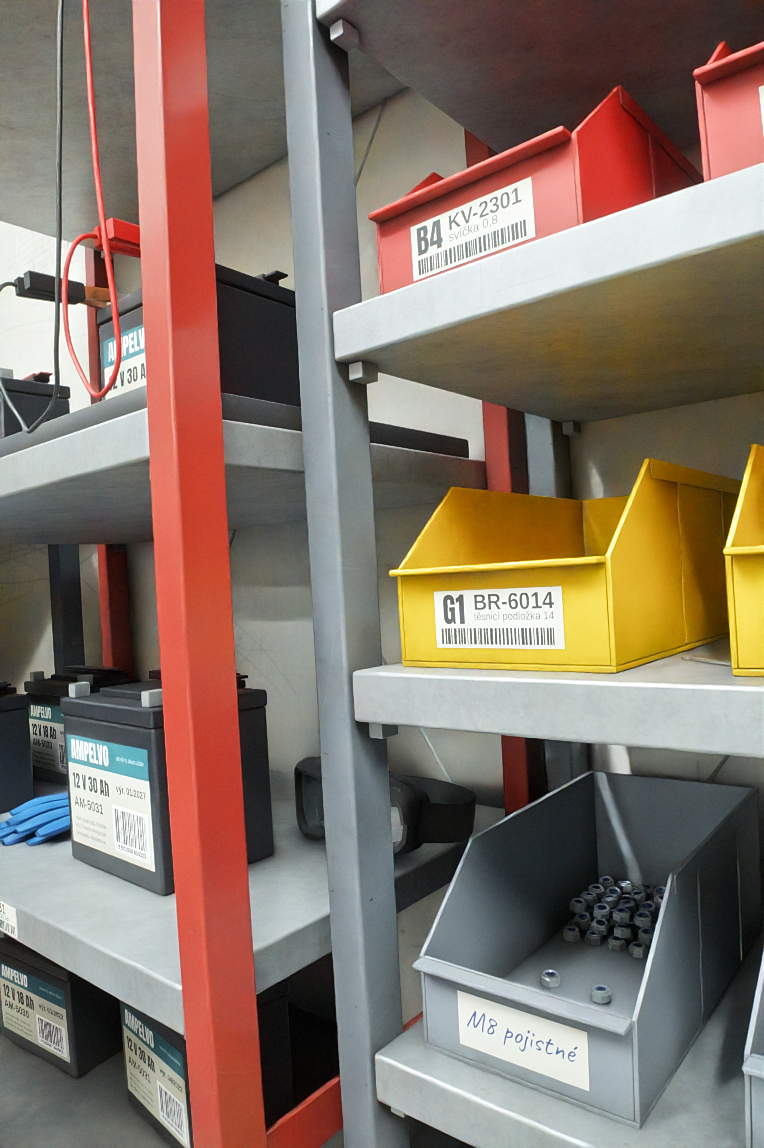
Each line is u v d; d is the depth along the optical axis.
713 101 0.378
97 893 0.662
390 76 0.878
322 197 0.515
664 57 0.569
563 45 0.552
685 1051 0.483
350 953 0.516
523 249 0.420
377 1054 0.509
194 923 0.478
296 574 1.068
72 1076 0.928
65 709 0.748
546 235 0.439
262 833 0.728
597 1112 0.434
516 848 0.614
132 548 1.323
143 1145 0.802
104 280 1.300
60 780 1.058
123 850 0.685
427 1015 0.510
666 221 0.370
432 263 0.492
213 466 0.497
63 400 0.949
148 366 0.491
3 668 1.659
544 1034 0.455
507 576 0.464
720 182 0.353
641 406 0.707
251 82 0.874
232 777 0.496
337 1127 0.569
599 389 0.632
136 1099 0.855
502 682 0.437
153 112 0.481
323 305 0.514
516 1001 0.454
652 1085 0.435
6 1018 1.010
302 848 0.755
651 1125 0.422
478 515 0.594
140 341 0.713
